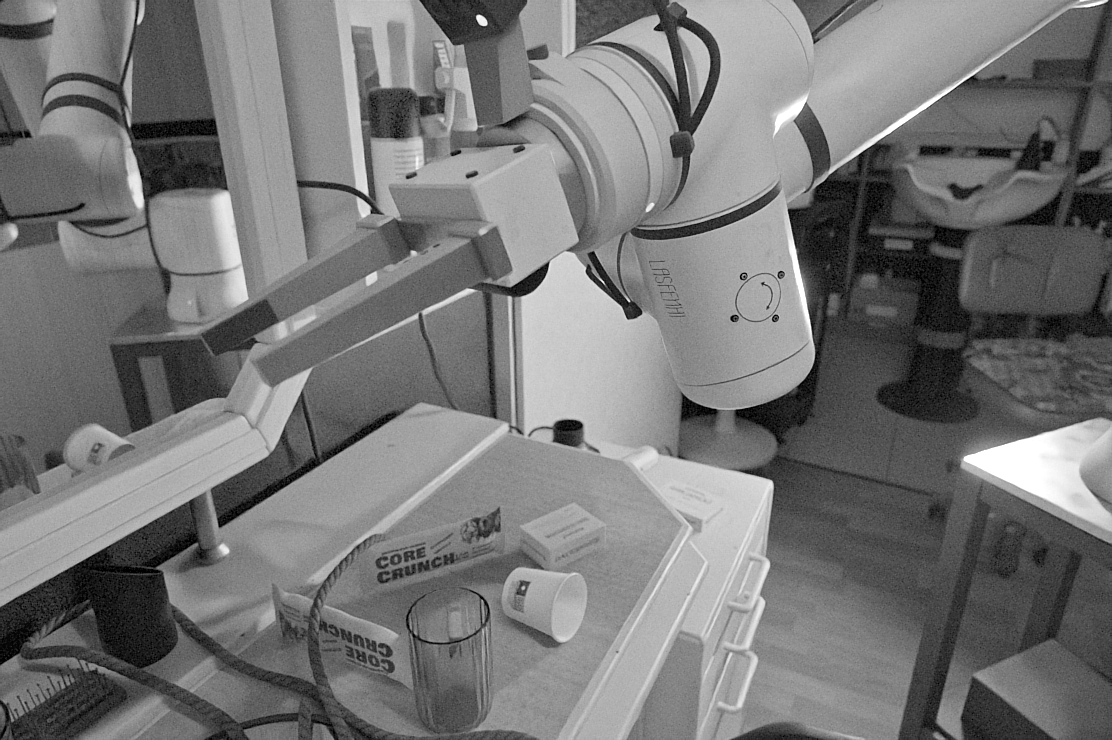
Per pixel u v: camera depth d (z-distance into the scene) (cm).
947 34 58.7
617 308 172.0
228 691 63.6
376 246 36.9
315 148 74.0
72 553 59.8
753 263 44.4
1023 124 331.8
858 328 371.1
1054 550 132.8
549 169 34.3
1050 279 223.0
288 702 62.4
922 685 127.4
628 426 193.0
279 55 72.0
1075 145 304.7
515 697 62.8
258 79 67.3
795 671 168.1
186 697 60.4
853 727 154.1
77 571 72.5
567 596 71.8
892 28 58.7
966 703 127.5
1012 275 223.3
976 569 202.0
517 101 35.6
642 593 75.0
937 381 288.6
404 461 97.4
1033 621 138.9
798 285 47.6
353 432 105.7
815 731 74.0
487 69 35.1
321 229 77.4
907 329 358.1
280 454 93.8
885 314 361.5
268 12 67.7
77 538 59.5
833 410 294.7
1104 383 192.8
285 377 28.0
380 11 96.4
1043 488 104.5
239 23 65.2
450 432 105.1
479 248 30.6
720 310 45.7
